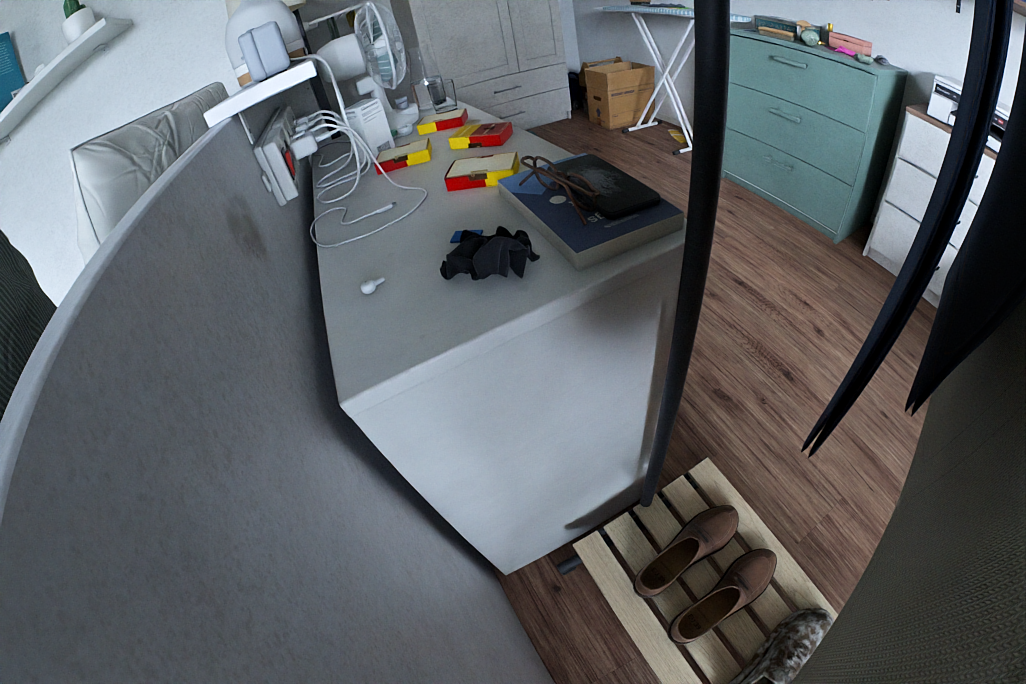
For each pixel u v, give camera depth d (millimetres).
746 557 639
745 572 608
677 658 559
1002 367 136
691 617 590
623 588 671
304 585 162
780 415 1020
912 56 941
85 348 85
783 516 831
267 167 423
